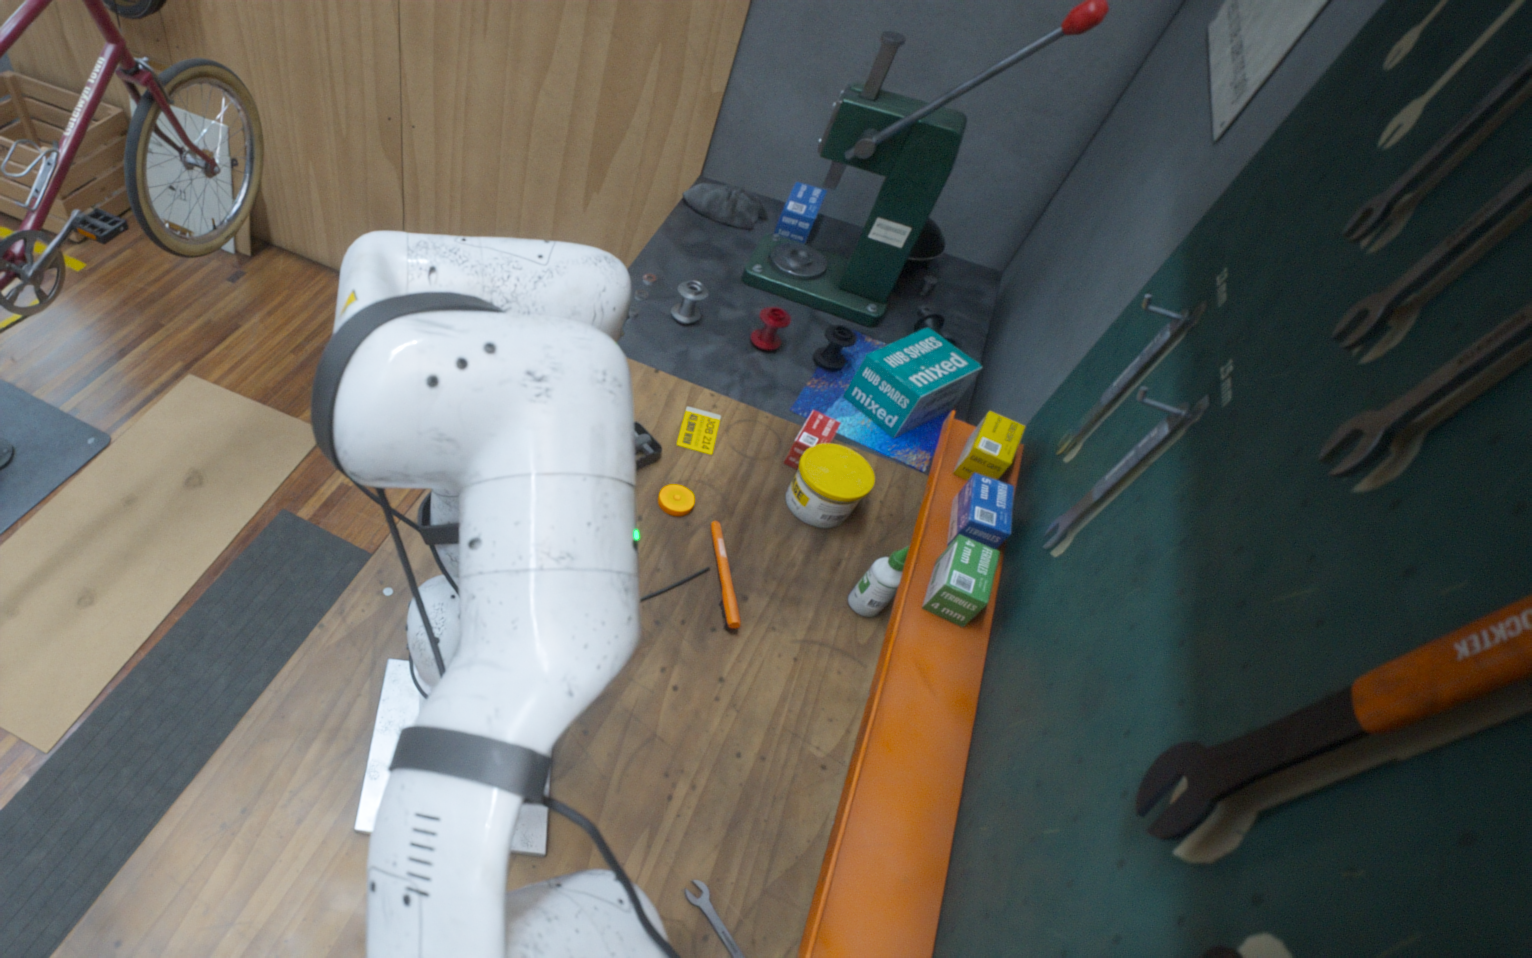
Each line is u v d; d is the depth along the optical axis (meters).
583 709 0.320
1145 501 0.678
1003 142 1.670
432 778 0.304
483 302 0.389
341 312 0.386
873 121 1.373
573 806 0.874
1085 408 0.904
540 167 2.229
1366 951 0.331
